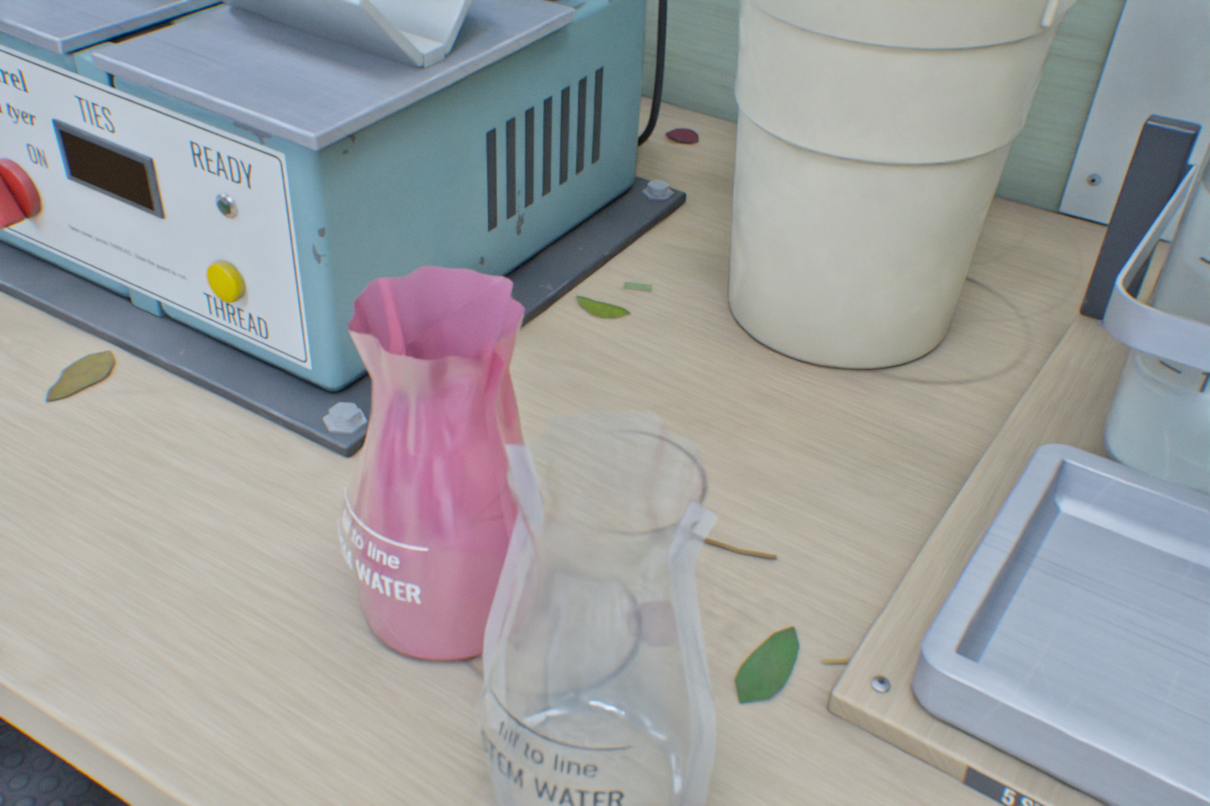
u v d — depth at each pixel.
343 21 0.591
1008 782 0.469
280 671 0.511
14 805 1.384
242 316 0.652
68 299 0.710
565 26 0.704
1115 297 0.566
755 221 0.676
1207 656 0.518
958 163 0.620
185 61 0.603
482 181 0.686
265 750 0.481
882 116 0.596
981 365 0.706
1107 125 0.809
